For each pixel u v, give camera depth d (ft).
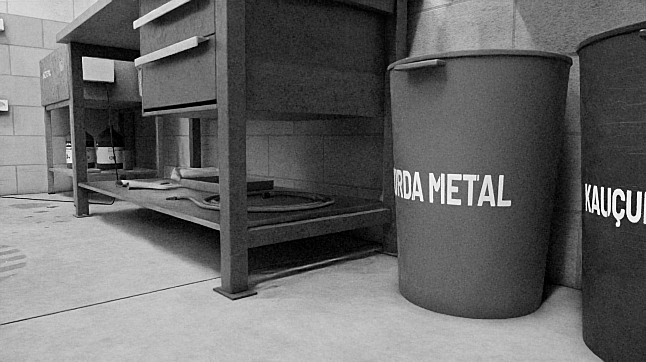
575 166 3.772
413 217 3.360
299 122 6.504
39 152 10.234
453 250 3.163
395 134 3.511
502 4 4.155
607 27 3.527
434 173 3.166
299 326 3.046
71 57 6.968
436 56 3.024
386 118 4.870
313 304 3.454
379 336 2.895
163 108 4.915
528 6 3.978
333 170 6.025
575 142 3.760
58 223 6.662
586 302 2.734
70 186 10.713
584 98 2.638
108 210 7.893
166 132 10.080
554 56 2.956
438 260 3.235
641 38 2.187
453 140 3.054
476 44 4.375
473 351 2.689
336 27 4.358
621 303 2.413
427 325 3.068
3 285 3.836
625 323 2.400
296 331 2.966
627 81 2.271
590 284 2.665
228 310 3.323
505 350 2.701
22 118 9.965
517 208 3.062
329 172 6.087
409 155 3.328
